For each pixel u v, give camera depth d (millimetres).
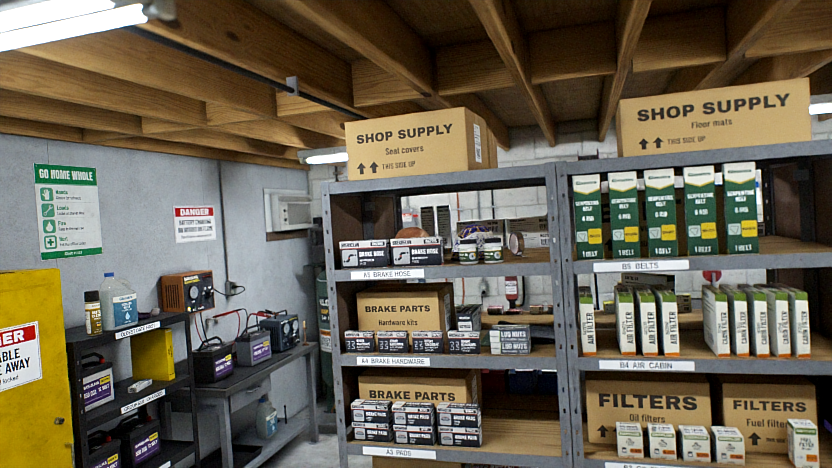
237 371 3727
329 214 2208
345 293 2397
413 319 2286
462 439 2119
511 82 2369
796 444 1785
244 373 3665
